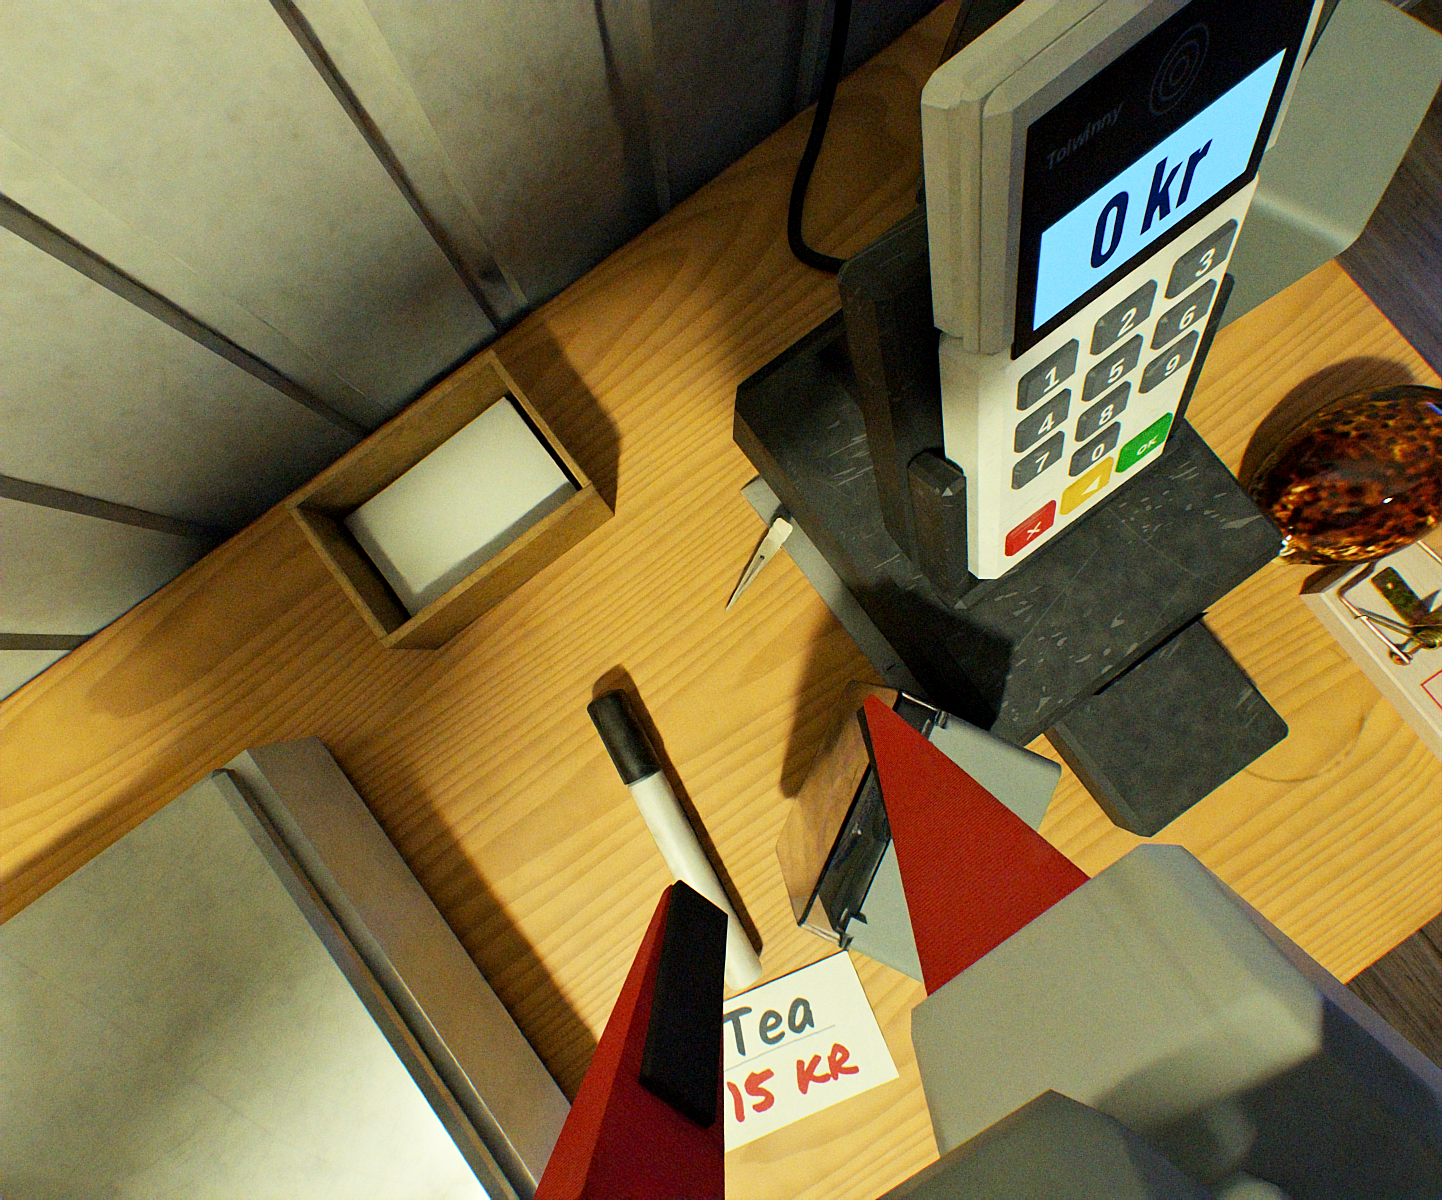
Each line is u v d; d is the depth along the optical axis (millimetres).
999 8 205
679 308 296
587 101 238
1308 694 277
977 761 183
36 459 229
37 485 238
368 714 289
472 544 269
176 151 172
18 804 292
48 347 193
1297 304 287
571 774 285
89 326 195
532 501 270
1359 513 248
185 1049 222
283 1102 220
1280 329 287
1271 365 286
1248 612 280
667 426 292
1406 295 1183
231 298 220
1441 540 279
